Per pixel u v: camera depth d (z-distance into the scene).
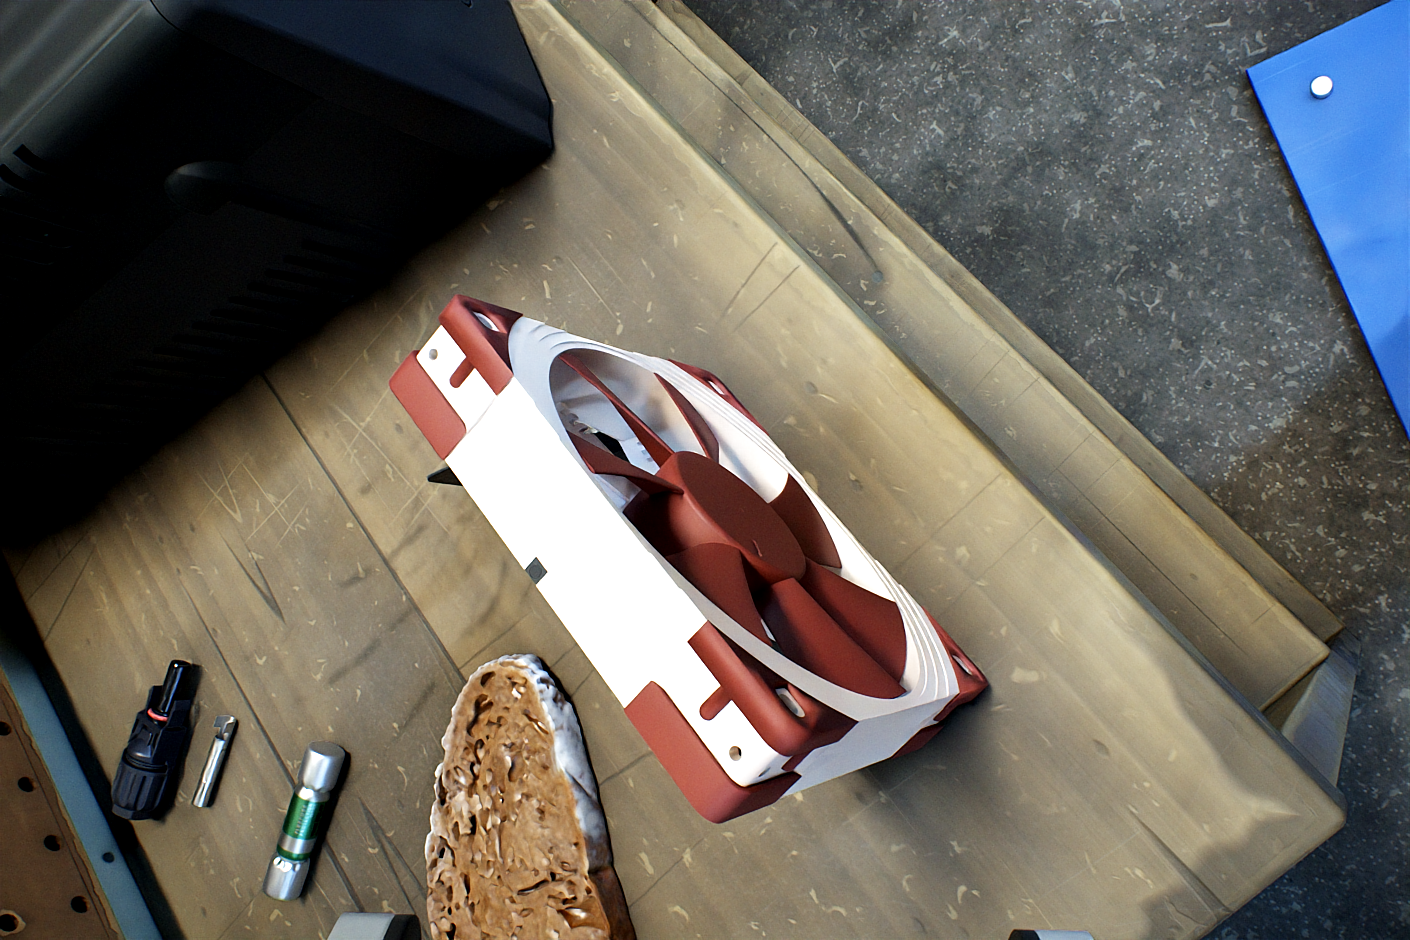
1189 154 1.165
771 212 0.813
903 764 0.321
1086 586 0.303
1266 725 0.291
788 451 0.347
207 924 0.442
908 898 0.317
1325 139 1.097
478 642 0.394
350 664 0.421
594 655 0.230
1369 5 1.102
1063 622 0.305
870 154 1.329
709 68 0.848
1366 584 1.056
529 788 0.363
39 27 0.301
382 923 0.112
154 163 0.327
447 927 0.373
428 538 0.409
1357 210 1.078
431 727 0.400
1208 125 1.159
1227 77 1.155
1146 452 1.042
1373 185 1.074
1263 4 1.146
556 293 0.393
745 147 0.828
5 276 0.345
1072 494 0.698
